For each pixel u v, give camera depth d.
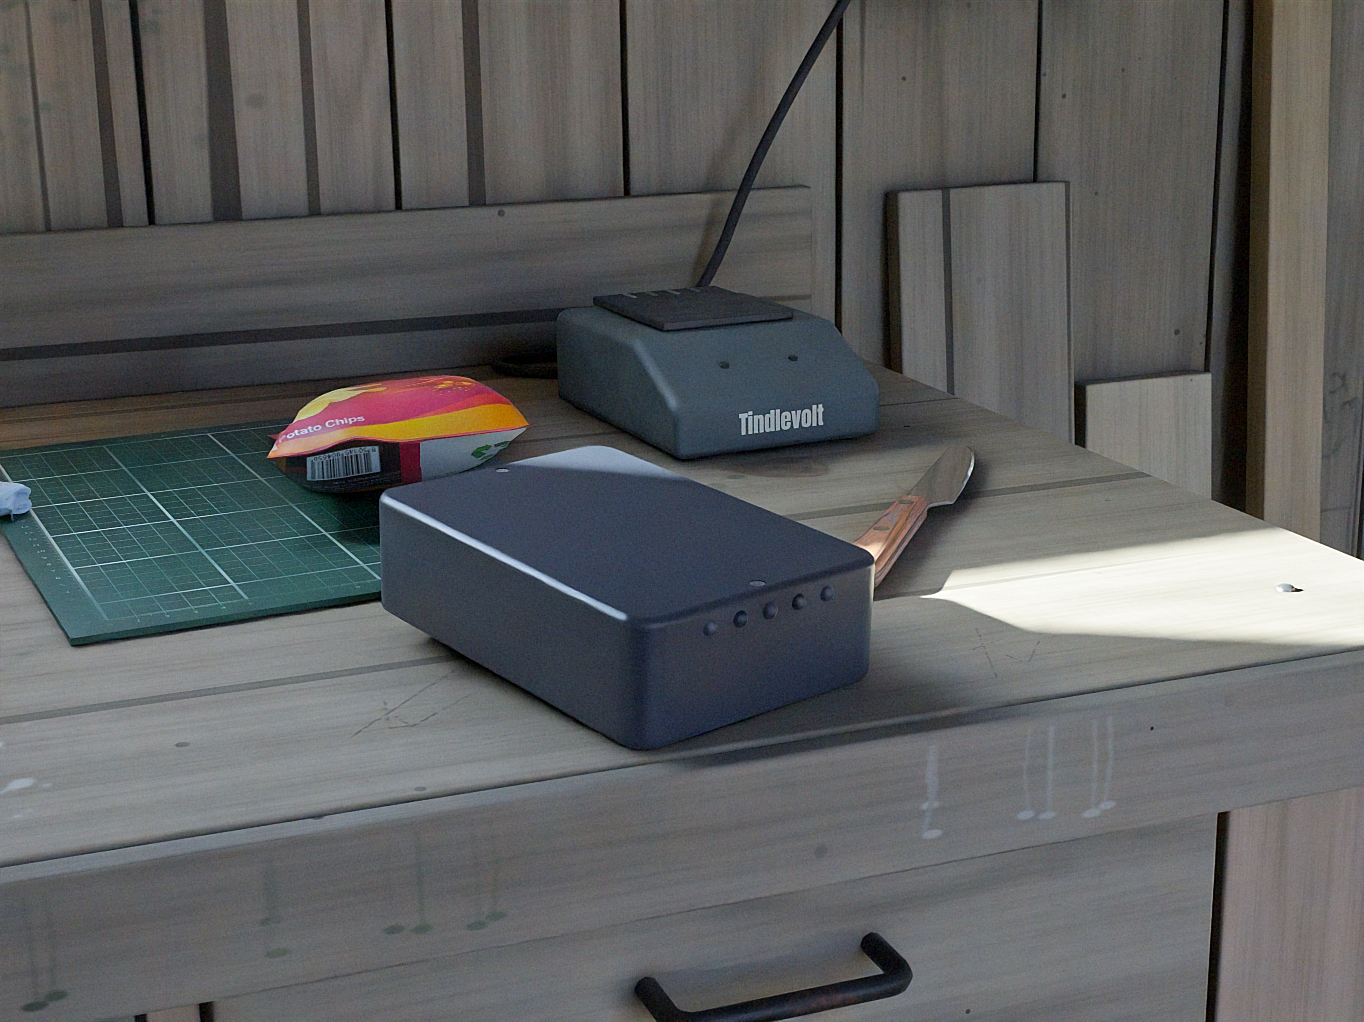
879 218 1.247
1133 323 1.331
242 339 1.112
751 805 0.601
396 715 0.636
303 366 1.127
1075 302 1.312
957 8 1.231
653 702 0.597
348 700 0.649
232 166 1.104
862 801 0.614
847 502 0.868
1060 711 0.633
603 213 1.167
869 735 0.616
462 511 0.674
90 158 1.078
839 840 0.615
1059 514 0.844
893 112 1.233
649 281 1.187
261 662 0.685
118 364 1.092
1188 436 1.335
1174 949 0.733
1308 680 0.664
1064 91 1.272
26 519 0.852
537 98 1.155
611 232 1.171
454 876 0.573
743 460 0.942
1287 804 0.739
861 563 0.639
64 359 1.081
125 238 1.077
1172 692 0.647
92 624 0.717
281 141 1.110
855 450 0.956
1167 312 1.338
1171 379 1.324
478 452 0.847
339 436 0.821
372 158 1.130
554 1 1.145
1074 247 1.302
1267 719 0.662
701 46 1.181
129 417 1.051
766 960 0.673
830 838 0.614
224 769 0.596
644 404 0.954
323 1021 0.621
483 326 1.158
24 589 0.769
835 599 0.635
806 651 0.633
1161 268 1.328
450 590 0.662
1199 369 1.358
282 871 0.554
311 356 1.128
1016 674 0.662
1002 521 0.836
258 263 1.105
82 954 0.540
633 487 0.702
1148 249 1.321
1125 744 0.644
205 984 0.554
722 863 0.602
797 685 0.634
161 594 0.749
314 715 0.637
